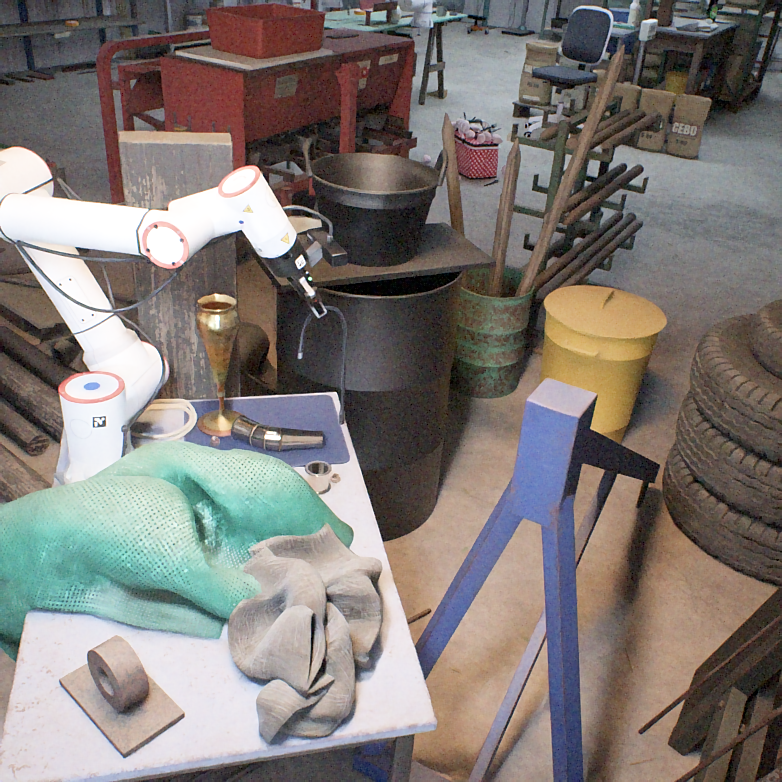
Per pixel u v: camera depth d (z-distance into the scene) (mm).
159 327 1872
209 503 1528
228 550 1569
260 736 1237
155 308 1842
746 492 2575
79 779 1164
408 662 1376
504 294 3622
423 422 2547
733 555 2679
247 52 3906
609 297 3148
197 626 1403
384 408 2442
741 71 9169
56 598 1382
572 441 1460
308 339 2371
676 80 7956
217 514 1546
